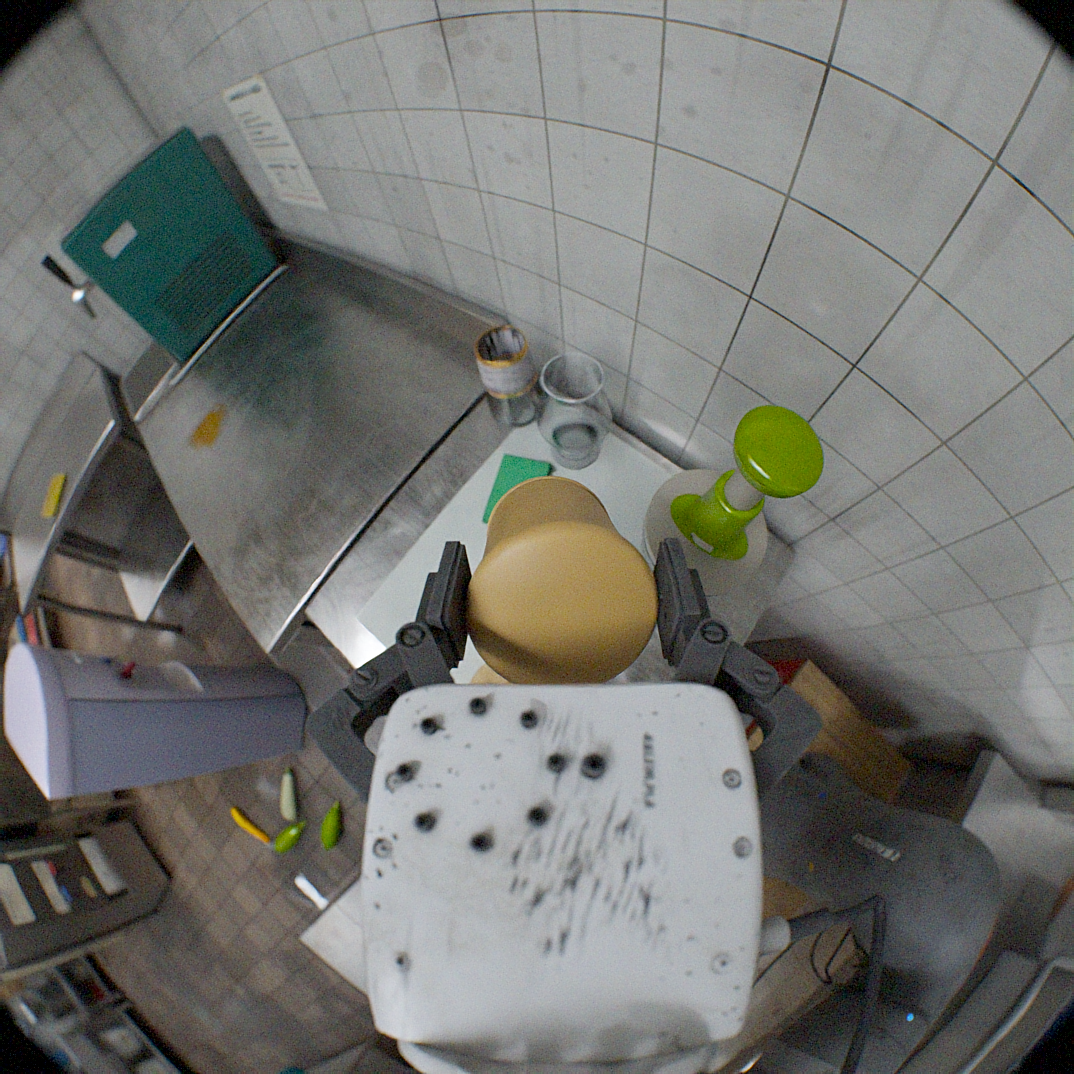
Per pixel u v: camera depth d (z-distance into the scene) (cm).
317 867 111.4
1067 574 17.4
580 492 21.8
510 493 23.6
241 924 101.8
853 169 13.6
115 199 33.9
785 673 69.0
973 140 6.5
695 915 6.1
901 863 22.0
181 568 149.1
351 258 64.0
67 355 73.1
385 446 61.2
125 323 88.3
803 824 42.6
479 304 56.4
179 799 119.5
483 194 35.3
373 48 20.0
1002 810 30.5
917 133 8.8
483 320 55.5
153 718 64.0
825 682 61.3
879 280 18.5
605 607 15.4
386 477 59.7
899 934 17.1
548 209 32.8
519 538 14.9
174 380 72.4
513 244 40.4
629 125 20.3
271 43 19.8
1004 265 10.4
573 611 15.3
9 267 35.8
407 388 63.9
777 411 23.9
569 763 9.2
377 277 63.1
